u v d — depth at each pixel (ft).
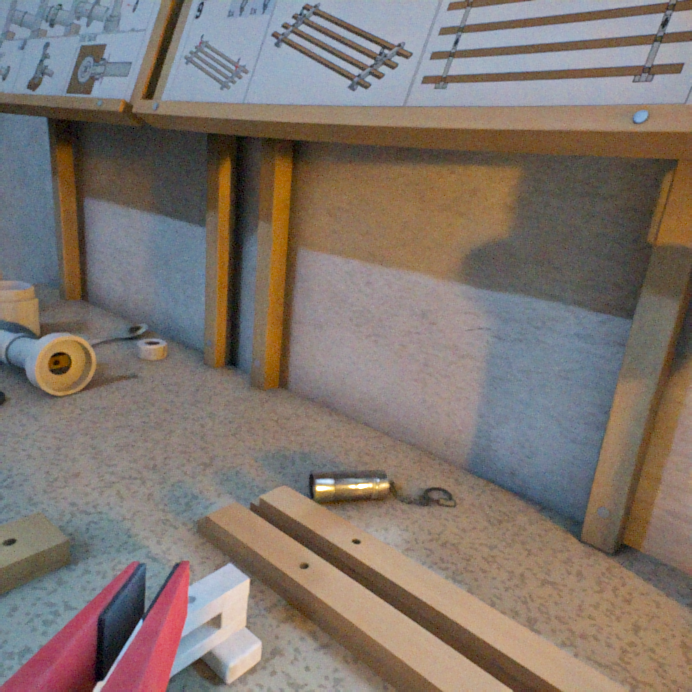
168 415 1.893
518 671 0.987
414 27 1.197
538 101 1.003
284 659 1.021
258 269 2.069
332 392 2.090
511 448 1.656
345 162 1.882
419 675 0.941
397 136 1.158
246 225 2.251
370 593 1.096
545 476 1.603
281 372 2.257
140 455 1.634
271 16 1.474
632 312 1.393
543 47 1.019
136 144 2.646
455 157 1.626
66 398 1.951
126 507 1.397
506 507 1.556
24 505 1.376
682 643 1.164
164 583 0.536
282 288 2.097
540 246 1.509
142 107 1.658
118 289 2.973
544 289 1.519
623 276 1.394
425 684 0.936
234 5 1.573
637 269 1.372
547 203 1.481
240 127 1.455
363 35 1.276
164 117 1.614
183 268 2.574
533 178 1.494
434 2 1.180
